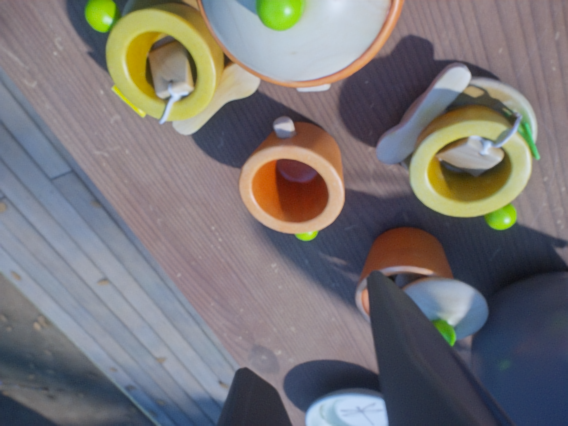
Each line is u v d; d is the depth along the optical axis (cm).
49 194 142.6
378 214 29.8
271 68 17.4
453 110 23.1
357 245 31.7
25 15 26.3
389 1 16.1
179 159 30.2
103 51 26.7
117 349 186.2
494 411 8.8
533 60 22.8
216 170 30.2
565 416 22.7
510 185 22.7
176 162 30.4
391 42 23.5
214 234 33.5
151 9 21.1
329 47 16.2
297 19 14.6
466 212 24.0
